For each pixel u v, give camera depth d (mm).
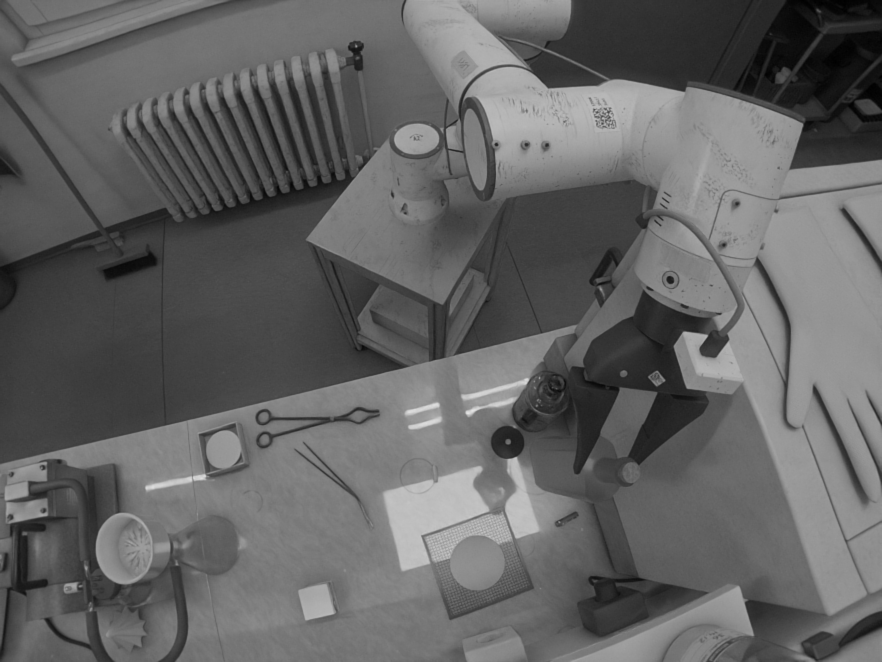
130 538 527
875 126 2378
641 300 325
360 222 1101
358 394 850
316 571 727
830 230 411
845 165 459
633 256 533
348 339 1764
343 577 724
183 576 711
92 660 639
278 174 1739
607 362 333
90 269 1888
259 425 823
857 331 349
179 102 1328
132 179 1729
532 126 297
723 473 391
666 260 281
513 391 856
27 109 1249
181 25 1223
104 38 1128
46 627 655
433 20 448
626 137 308
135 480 774
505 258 1914
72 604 581
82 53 1166
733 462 373
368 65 1614
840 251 401
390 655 675
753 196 236
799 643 476
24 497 579
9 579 559
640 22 1506
